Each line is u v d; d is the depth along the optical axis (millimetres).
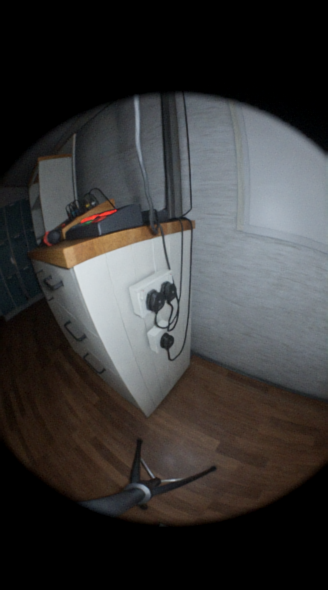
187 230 548
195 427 699
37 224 1032
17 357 1046
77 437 596
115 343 413
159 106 308
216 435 646
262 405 747
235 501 286
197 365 1063
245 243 586
